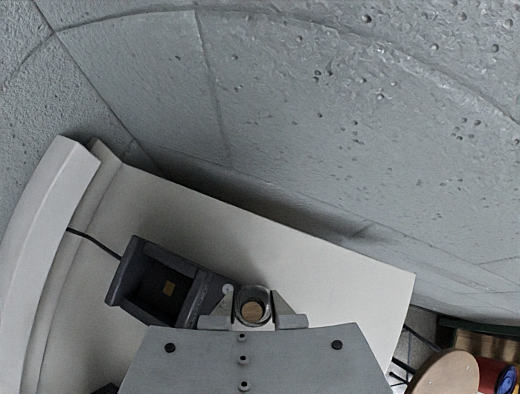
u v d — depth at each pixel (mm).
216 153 280
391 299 233
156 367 83
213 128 226
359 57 96
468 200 147
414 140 129
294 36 100
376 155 163
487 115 79
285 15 91
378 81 104
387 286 239
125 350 218
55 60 147
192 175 400
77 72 183
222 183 377
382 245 343
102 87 212
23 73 120
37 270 165
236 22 103
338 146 176
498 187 113
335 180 227
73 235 249
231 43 118
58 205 181
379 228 287
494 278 250
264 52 118
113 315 233
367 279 244
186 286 234
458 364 393
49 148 183
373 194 218
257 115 181
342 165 198
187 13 104
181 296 231
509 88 58
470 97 79
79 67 183
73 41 140
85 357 210
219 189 414
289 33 99
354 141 161
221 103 183
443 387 375
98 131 258
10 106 122
